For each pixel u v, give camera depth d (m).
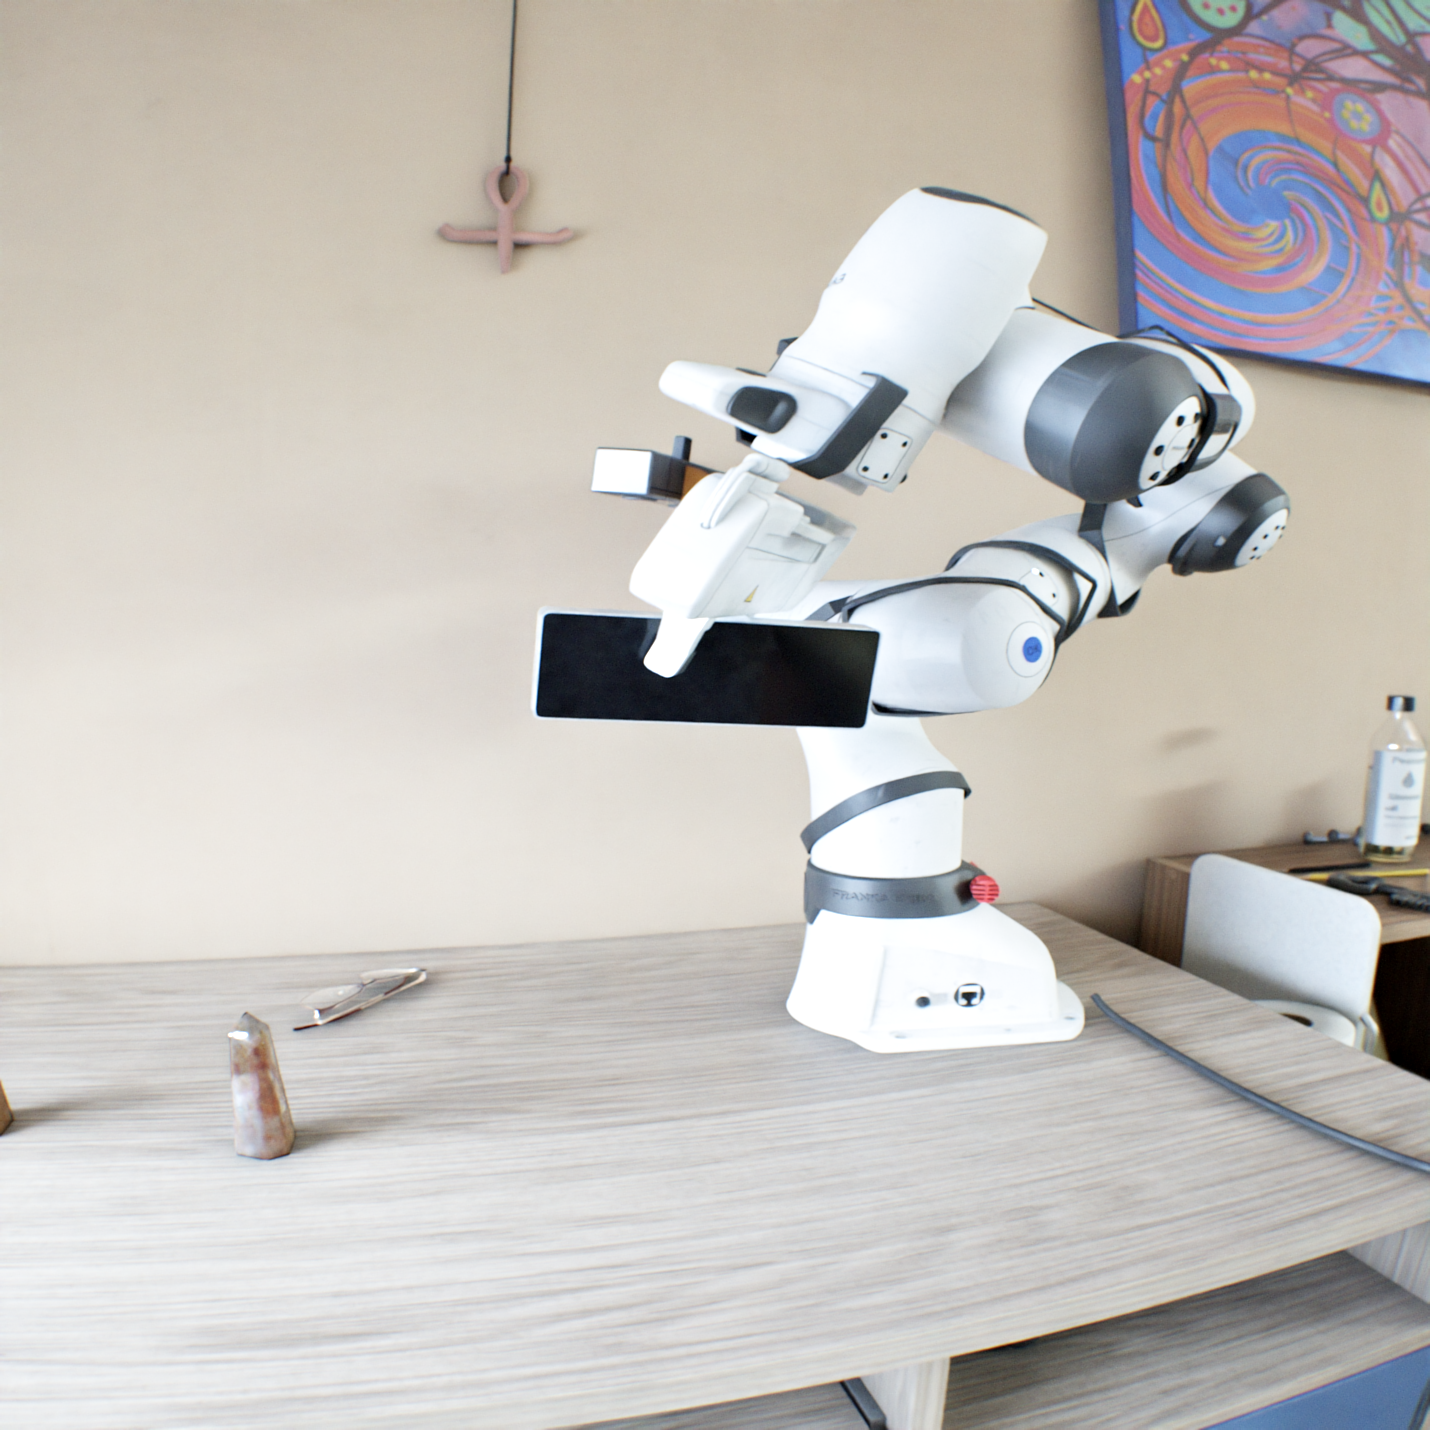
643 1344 0.440
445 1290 0.477
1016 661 0.721
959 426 0.596
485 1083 0.720
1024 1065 0.746
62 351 0.877
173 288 0.895
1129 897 1.244
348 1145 0.622
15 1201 0.523
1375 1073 0.695
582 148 0.972
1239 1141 0.613
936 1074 0.735
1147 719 1.218
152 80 0.858
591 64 0.962
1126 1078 0.716
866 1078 0.731
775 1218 0.550
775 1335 0.447
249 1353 0.416
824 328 0.528
